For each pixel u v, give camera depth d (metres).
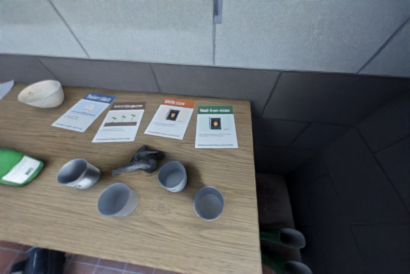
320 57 0.436
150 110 0.570
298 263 0.708
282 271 0.663
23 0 0.411
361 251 0.573
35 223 0.341
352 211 0.626
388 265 0.483
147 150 0.459
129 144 0.474
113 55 0.518
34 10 0.429
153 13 0.398
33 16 0.443
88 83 0.647
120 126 0.520
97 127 0.518
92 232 0.330
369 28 0.366
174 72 0.544
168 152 0.455
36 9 0.426
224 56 0.471
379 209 0.525
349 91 0.517
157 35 0.443
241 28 0.401
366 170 0.585
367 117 0.602
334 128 0.686
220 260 0.299
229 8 0.368
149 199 0.371
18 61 0.594
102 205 0.322
